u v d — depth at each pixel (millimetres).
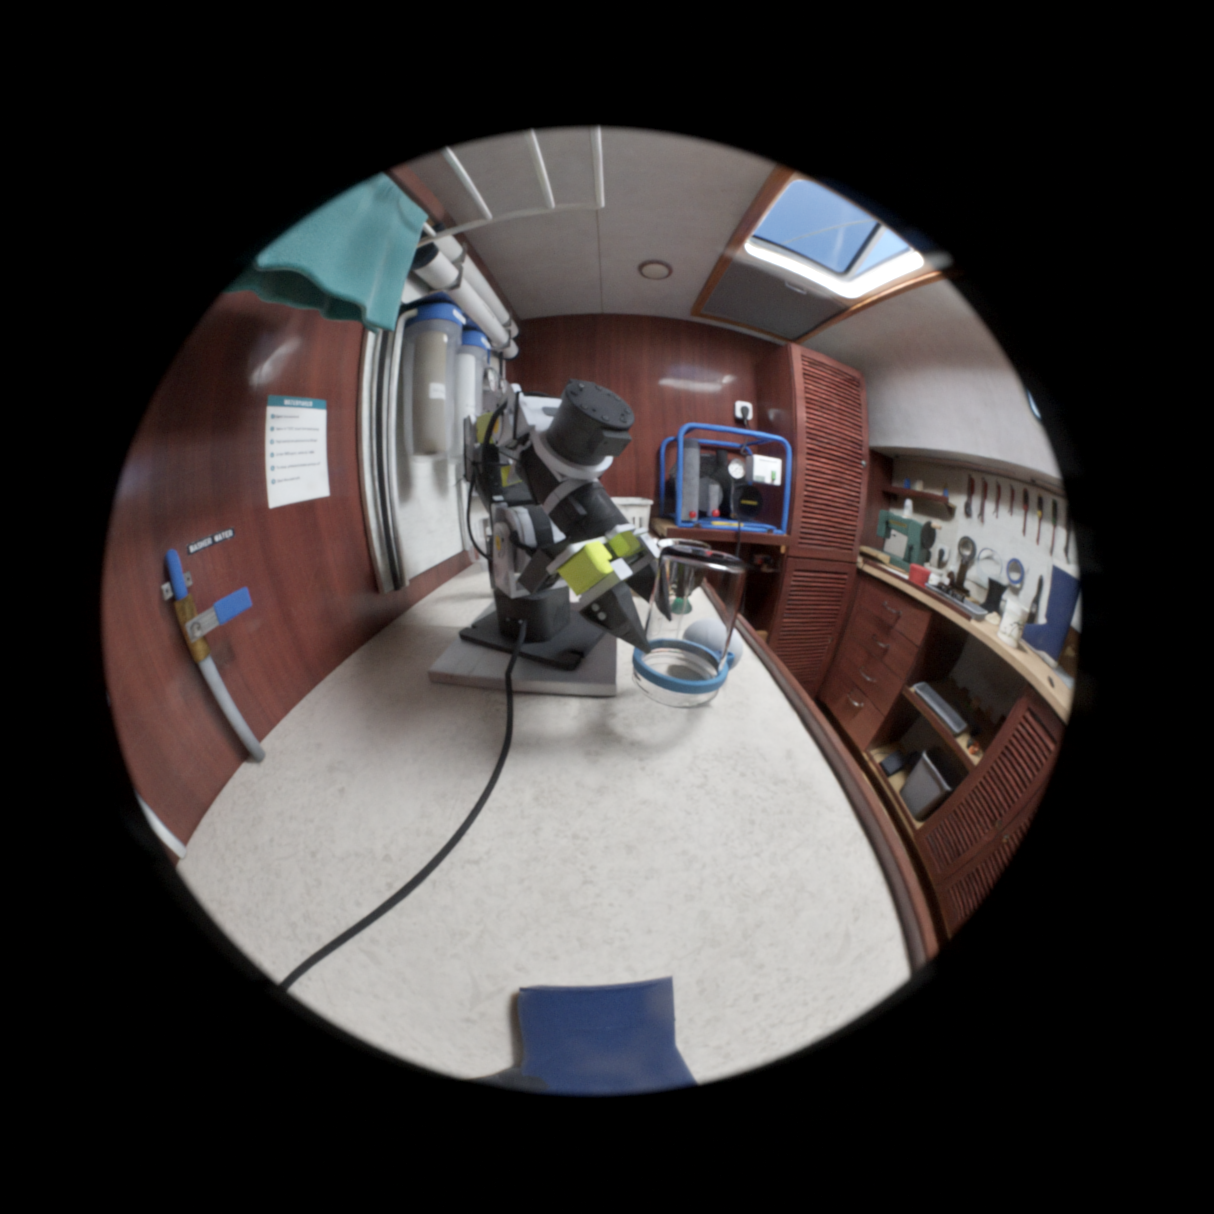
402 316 270
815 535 1003
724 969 66
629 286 707
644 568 291
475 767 217
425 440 410
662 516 1320
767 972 54
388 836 143
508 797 193
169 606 74
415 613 514
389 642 410
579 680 304
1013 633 235
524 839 161
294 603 262
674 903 115
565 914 112
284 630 245
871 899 66
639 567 293
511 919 106
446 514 644
